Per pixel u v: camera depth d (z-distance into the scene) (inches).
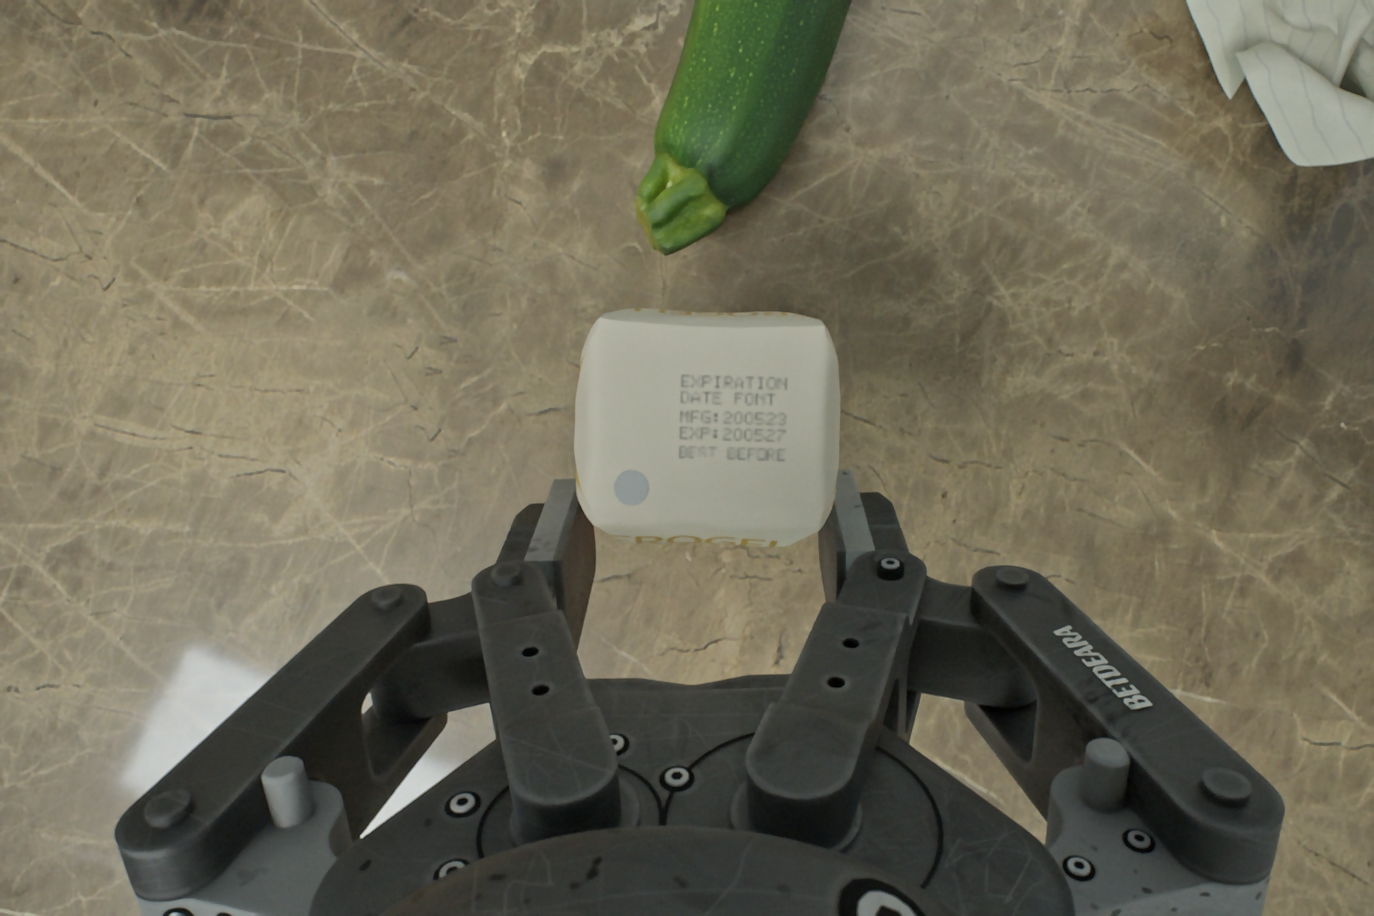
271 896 4.56
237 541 10.43
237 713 5.34
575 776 4.32
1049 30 10.68
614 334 6.37
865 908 2.89
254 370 10.49
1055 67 10.66
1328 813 10.39
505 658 5.34
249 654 10.38
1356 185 10.63
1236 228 10.61
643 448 6.34
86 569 10.41
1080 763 5.17
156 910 4.58
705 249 10.57
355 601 6.34
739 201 9.63
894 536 7.18
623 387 6.35
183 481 10.45
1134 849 4.55
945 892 4.07
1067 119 10.64
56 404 10.47
